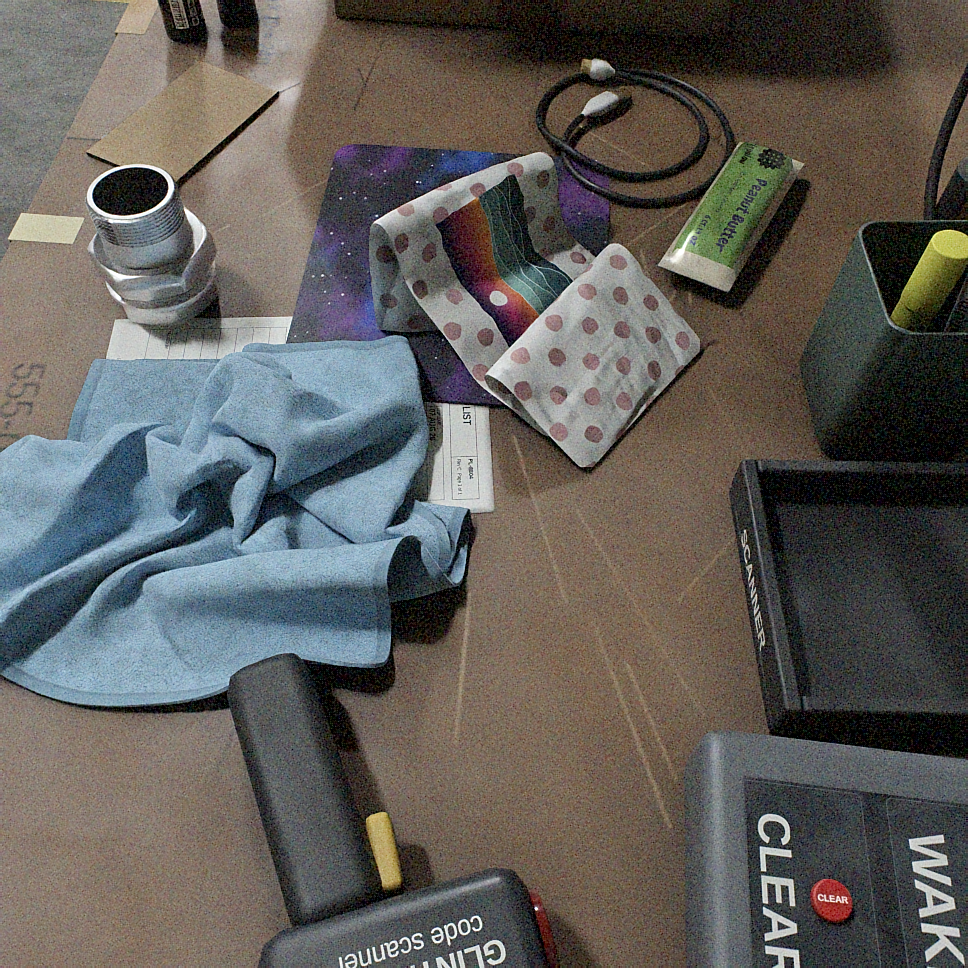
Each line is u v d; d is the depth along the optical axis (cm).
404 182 61.2
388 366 50.9
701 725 41.5
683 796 39.8
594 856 38.4
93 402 49.7
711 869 33.7
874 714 39.0
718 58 69.8
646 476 48.9
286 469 45.1
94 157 62.3
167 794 39.6
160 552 44.0
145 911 37.1
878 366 43.4
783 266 57.7
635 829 39.0
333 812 35.7
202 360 52.5
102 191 50.4
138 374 50.9
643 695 42.2
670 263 55.8
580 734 41.2
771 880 33.2
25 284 55.9
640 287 52.3
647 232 59.3
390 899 34.1
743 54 70.1
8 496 45.0
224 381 47.0
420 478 48.6
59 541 44.6
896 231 45.7
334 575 41.2
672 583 45.4
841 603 44.1
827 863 33.6
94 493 45.0
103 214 48.4
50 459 46.1
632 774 40.3
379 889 34.8
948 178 62.4
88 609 43.0
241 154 62.9
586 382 49.6
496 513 47.5
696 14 69.5
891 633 43.3
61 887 37.5
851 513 46.8
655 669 42.9
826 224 59.9
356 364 51.9
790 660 40.1
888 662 42.5
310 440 45.2
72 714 41.4
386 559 41.0
